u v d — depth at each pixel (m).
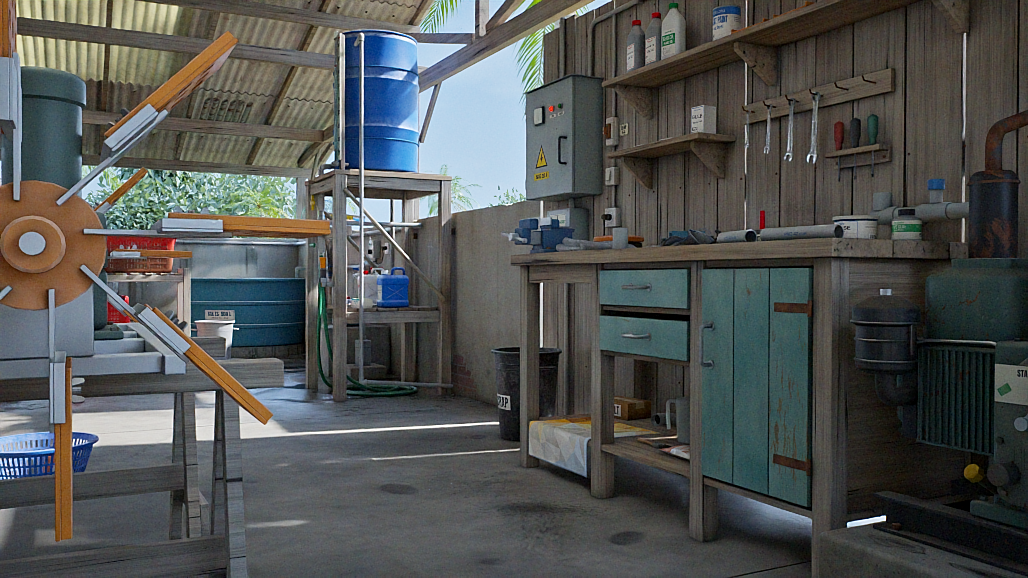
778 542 2.474
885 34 2.618
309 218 5.865
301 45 7.189
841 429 2.064
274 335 8.283
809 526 2.635
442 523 2.658
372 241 6.982
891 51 2.599
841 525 2.068
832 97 2.775
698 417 2.482
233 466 1.374
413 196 6.059
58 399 0.925
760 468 2.247
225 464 1.373
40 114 1.539
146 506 2.847
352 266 7.564
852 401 2.101
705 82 3.365
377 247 6.987
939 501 1.914
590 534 2.547
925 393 1.882
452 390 5.690
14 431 4.228
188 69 0.988
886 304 1.831
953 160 2.416
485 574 2.201
